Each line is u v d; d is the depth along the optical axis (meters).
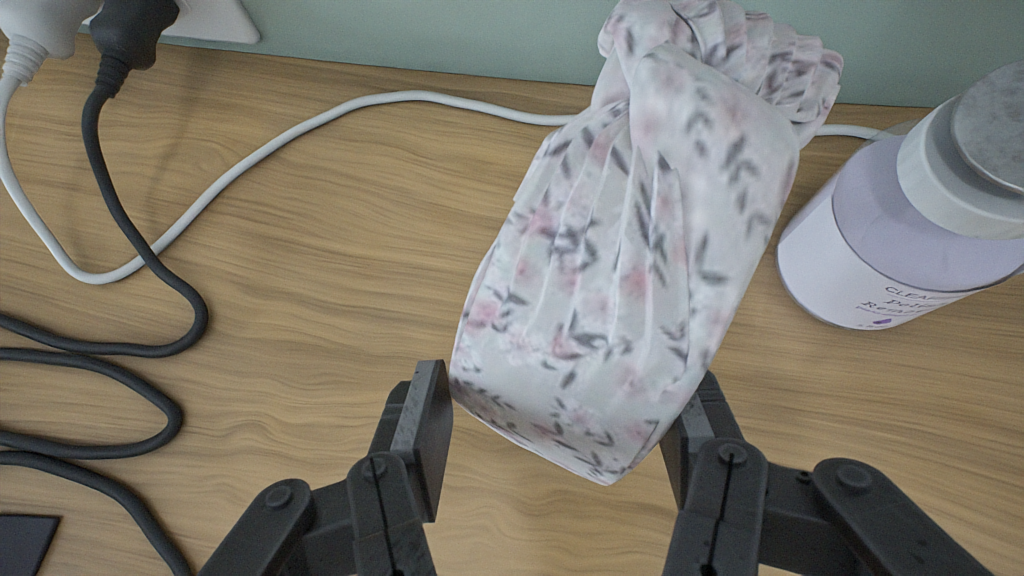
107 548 0.248
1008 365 0.245
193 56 0.325
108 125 0.314
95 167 0.264
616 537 0.234
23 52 0.266
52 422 0.266
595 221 0.115
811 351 0.251
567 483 0.242
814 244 0.227
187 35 0.308
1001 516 0.229
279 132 0.306
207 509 0.250
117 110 0.317
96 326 0.279
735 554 0.091
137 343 0.275
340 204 0.290
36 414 0.268
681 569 0.090
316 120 0.301
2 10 0.263
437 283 0.273
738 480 0.110
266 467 0.253
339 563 0.123
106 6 0.263
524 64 0.293
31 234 0.297
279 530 0.113
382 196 0.290
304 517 0.117
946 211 0.179
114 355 0.274
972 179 0.176
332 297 0.275
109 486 0.250
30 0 0.266
